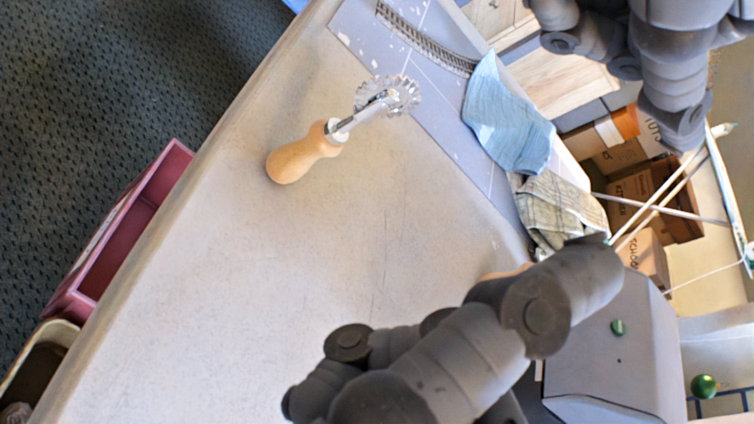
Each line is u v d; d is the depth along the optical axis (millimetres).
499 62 798
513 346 90
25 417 730
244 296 327
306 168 358
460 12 751
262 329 328
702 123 153
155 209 1067
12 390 762
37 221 888
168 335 281
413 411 81
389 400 82
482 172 622
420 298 458
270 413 312
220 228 330
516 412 98
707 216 4166
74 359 245
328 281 384
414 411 82
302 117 421
